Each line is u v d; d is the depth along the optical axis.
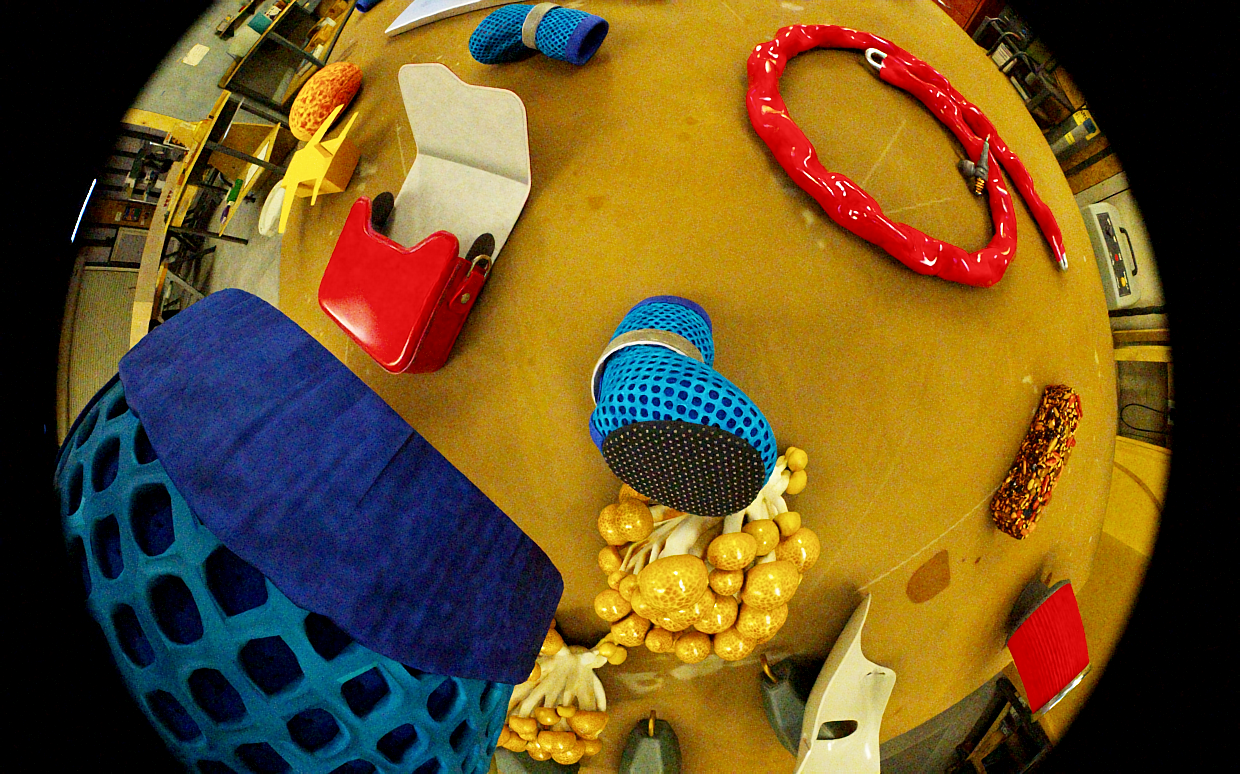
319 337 0.232
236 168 1.087
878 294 0.151
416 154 0.202
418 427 0.212
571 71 0.174
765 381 0.169
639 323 0.142
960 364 0.141
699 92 0.160
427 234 0.198
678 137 0.166
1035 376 0.121
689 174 0.168
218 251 1.680
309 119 0.188
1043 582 0.110
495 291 0.194
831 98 0.141
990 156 0.095
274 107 1.104
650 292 0.177
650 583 0.098
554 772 0.185
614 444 0.104
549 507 0.197
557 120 0.179
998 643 0.124
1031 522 0.098
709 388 0.092
